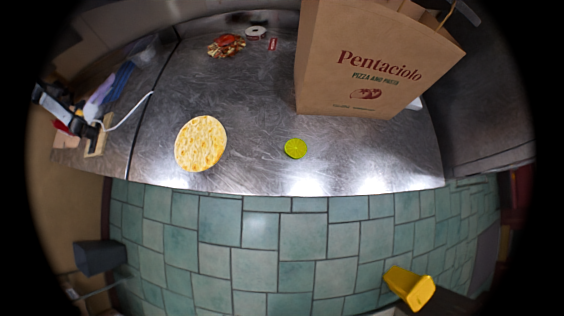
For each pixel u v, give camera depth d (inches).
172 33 20.05
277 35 21.62
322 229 46.07
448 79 14.37
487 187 47.82
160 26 18.65
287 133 16.55
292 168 15.54
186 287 38.37
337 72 10.49
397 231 44.96
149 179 14.86
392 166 15.68
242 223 46.48
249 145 16.14
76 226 23.88
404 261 41.22
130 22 14.83
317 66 10.07
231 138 16.34
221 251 43.44
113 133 16.60
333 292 39.40
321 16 6.15
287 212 47.71
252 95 17.89
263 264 42.66
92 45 14.23
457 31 9.22
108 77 20.80
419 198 48.35
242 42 20.40
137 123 17.00
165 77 19.26
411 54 7.24
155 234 43.45
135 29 16.88
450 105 15.07
